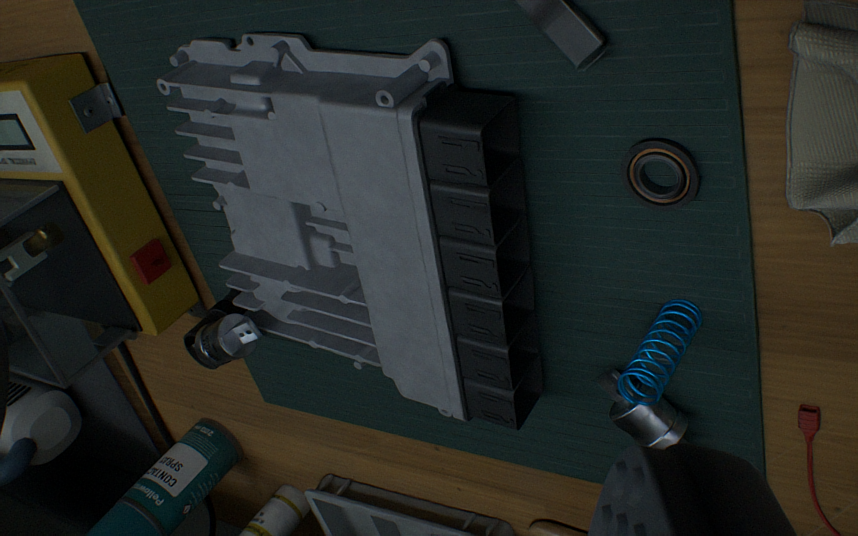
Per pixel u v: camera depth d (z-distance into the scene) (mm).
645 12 320
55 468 1014
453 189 369
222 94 440
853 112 302
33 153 527
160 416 801
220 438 730
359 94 381
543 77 360
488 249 380
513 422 443
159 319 587
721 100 324
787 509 440
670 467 59
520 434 517
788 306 367
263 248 502
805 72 303
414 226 395
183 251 602
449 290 410
